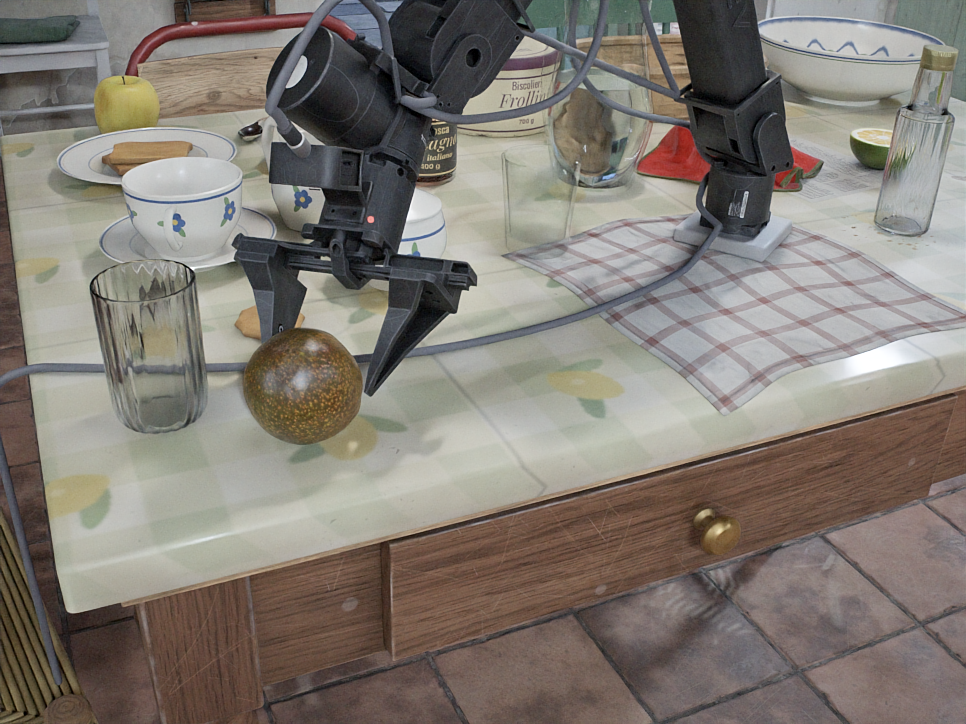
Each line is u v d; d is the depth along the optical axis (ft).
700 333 2.714
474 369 2.520
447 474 2.139
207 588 2.122
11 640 3.125
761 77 2.922
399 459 2.181
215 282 2.905
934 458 2.973
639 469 2.350
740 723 4.789
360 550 2.312
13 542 3.502
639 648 5.196
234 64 5.069
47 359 2.503
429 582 2.351
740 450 2.612
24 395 7.107
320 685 4.932
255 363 2.061
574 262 3.087
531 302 2.850
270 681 2.384
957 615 5.450
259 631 2.300
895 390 2.615
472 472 2.153
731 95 2.889
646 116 3.146
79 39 10.061
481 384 2.459
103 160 3.641
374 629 2.445
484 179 3.708
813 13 13.910
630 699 4.901
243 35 12.285
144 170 3.025
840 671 5.086
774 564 5.786
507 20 2.305
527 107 2.420
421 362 2.542
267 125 3.261
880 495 2.943
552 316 2.779
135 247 3.003
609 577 2.606
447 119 2.266
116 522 1.969
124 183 2.887
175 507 2.015
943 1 13.494
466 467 2.163
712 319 2.788
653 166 3.864
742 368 2.556
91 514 1.987
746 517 2.726
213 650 2.206
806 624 5.372
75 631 5.185
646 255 3.151
